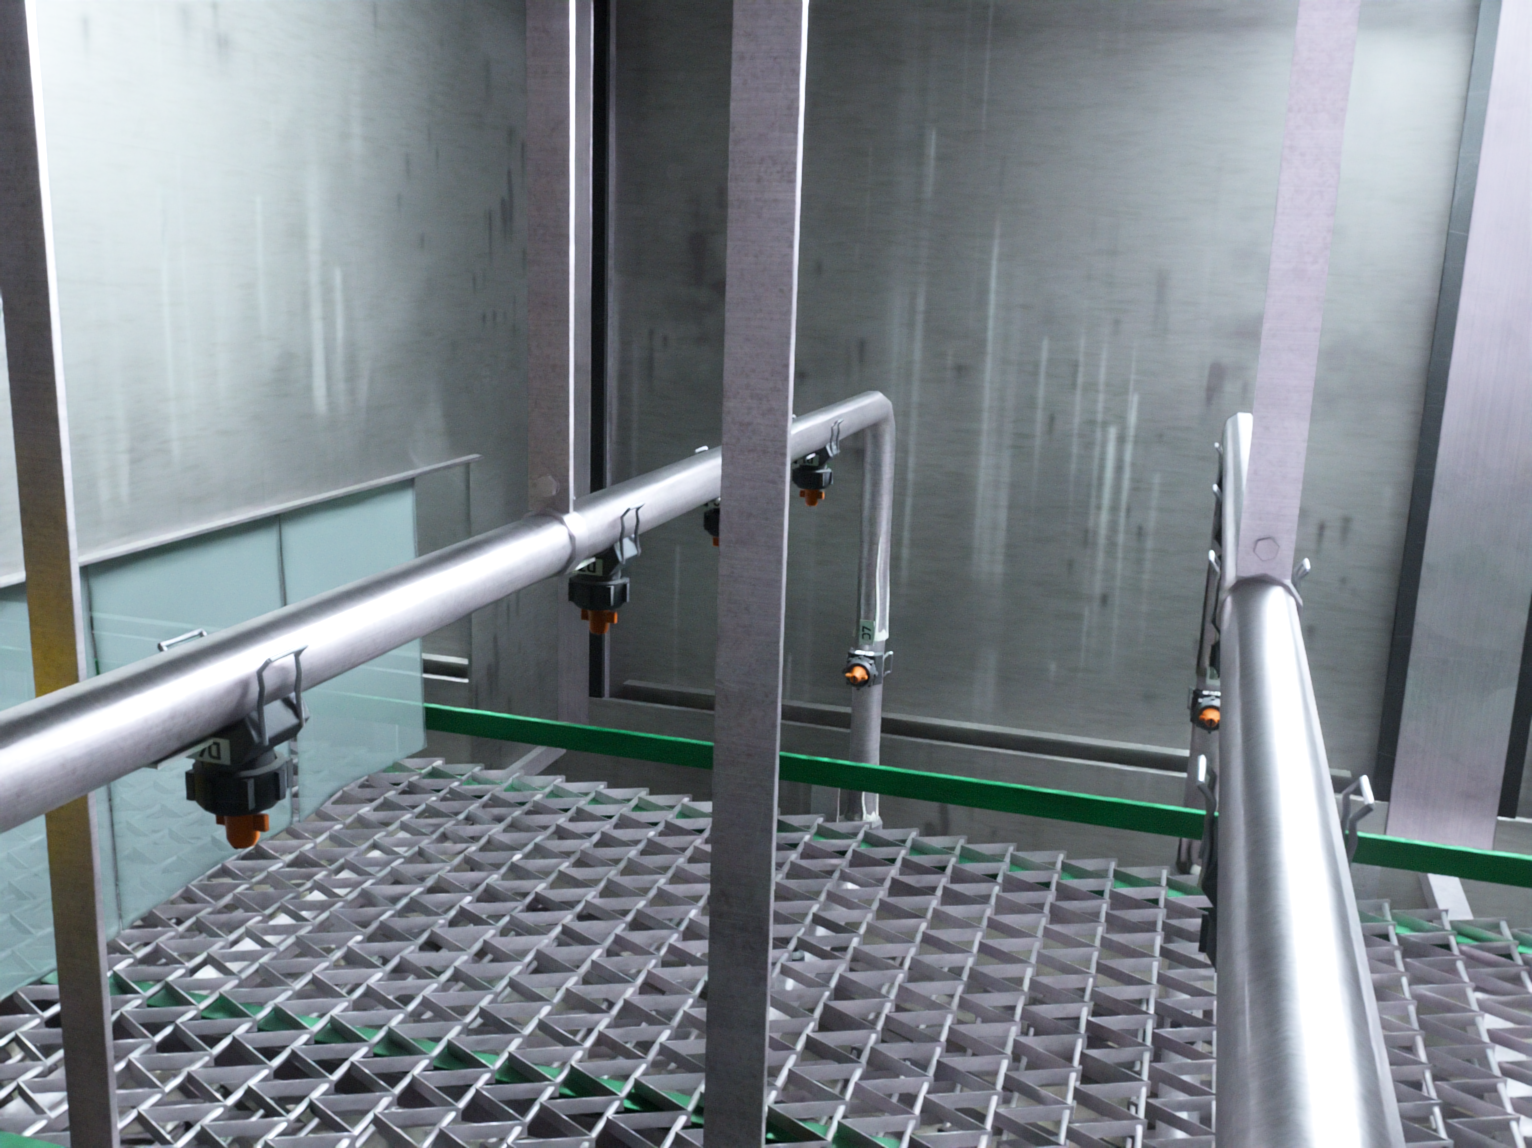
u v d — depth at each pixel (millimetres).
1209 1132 1000
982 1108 1364
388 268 1420
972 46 1625
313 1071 1044
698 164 1746
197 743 502
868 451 1528
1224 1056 290
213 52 1151
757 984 676
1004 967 1219
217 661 503
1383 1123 256
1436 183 1515
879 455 1522
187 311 1150
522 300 1698
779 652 639
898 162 1675
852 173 1693
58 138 1009
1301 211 632
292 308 1279
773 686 642
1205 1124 1252
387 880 1509
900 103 1661
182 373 1152
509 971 1198
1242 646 564
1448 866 1362
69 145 1019
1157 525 1670
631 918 1291
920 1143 976
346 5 1313
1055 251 1643
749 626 640
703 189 1751
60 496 739
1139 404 1649
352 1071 1050
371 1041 1080
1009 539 1725
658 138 1755
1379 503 1594
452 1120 994
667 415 1824
